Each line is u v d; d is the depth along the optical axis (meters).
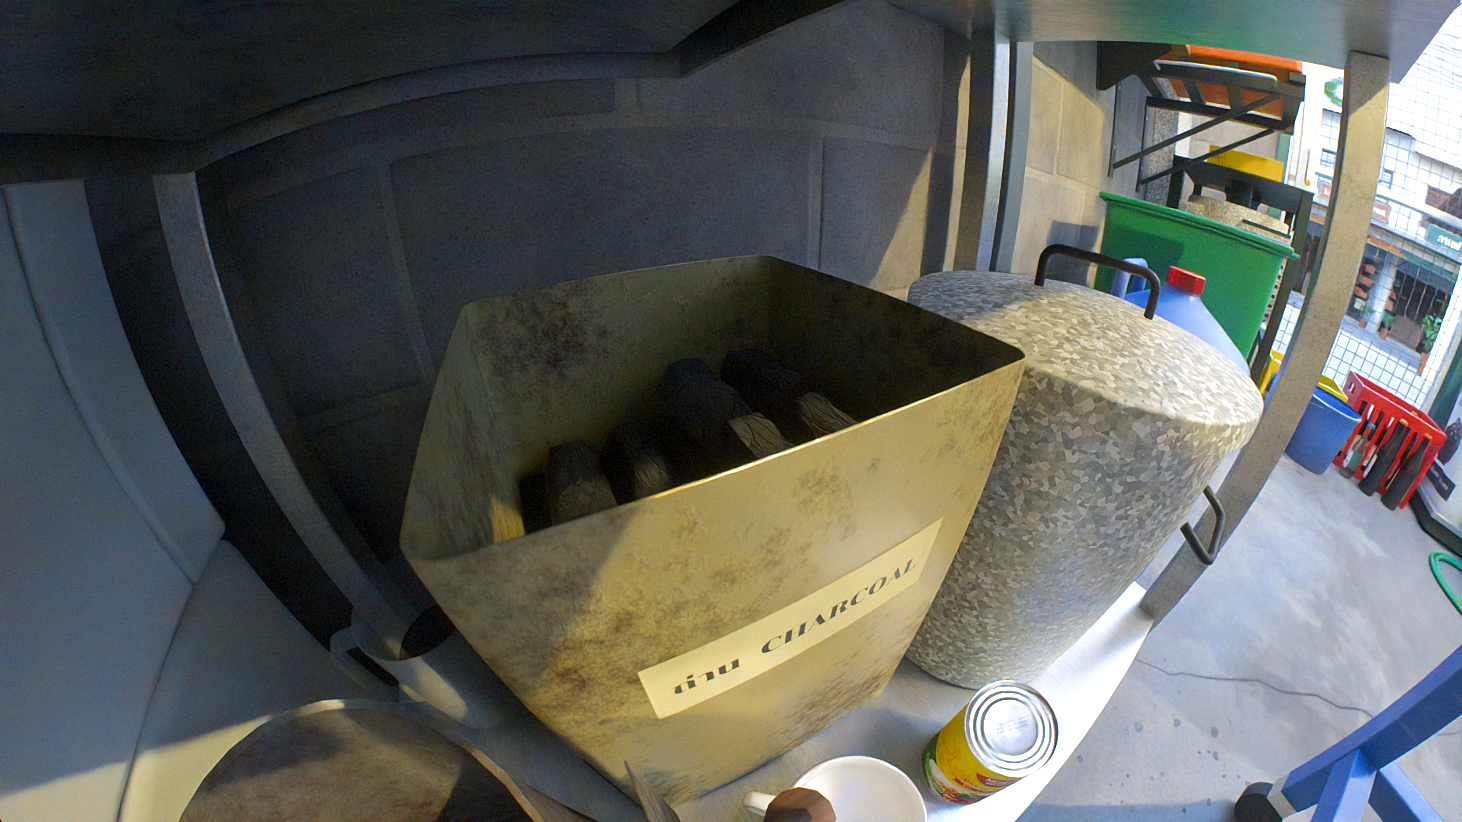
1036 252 0.696
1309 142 0.585
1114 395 0.160
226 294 0.158
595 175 0.317
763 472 0.111
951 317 0.244
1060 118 0.577
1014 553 0.236
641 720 0.145
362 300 0.262
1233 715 0.266
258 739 0.064
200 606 0.137
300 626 0.247
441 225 0.274
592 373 0.325
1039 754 0.189
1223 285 0.436
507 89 0.252
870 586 0.181
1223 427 0.136
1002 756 0.195
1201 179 0.925
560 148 0.294
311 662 0.238
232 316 0.165
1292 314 3.299
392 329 0.284
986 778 0.193
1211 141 0.966
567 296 0.290
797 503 0.124
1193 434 0.142
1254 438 0.231
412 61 0.147
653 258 0.375
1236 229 0.384
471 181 0.271
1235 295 0.420
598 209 0.332
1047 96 0.535
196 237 0.129
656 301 0.326
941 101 0.442
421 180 0.251
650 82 0.300
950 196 0.520
